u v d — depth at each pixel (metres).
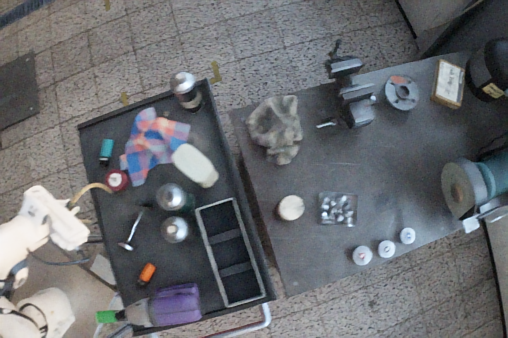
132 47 2.271
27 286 1.259
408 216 1.269
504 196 1.277
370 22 2.296
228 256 1.113
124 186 1.125
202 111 1.186
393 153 1.300
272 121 1.308
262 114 1.313
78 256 2.090
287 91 2.225
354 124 1.216
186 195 1.004
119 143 1.172
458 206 1.153
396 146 1.303
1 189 2.145
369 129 1.311
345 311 2.049
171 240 0.970
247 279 1.104
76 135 2.192
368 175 1.289
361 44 2.272
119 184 1.102
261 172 1.290
